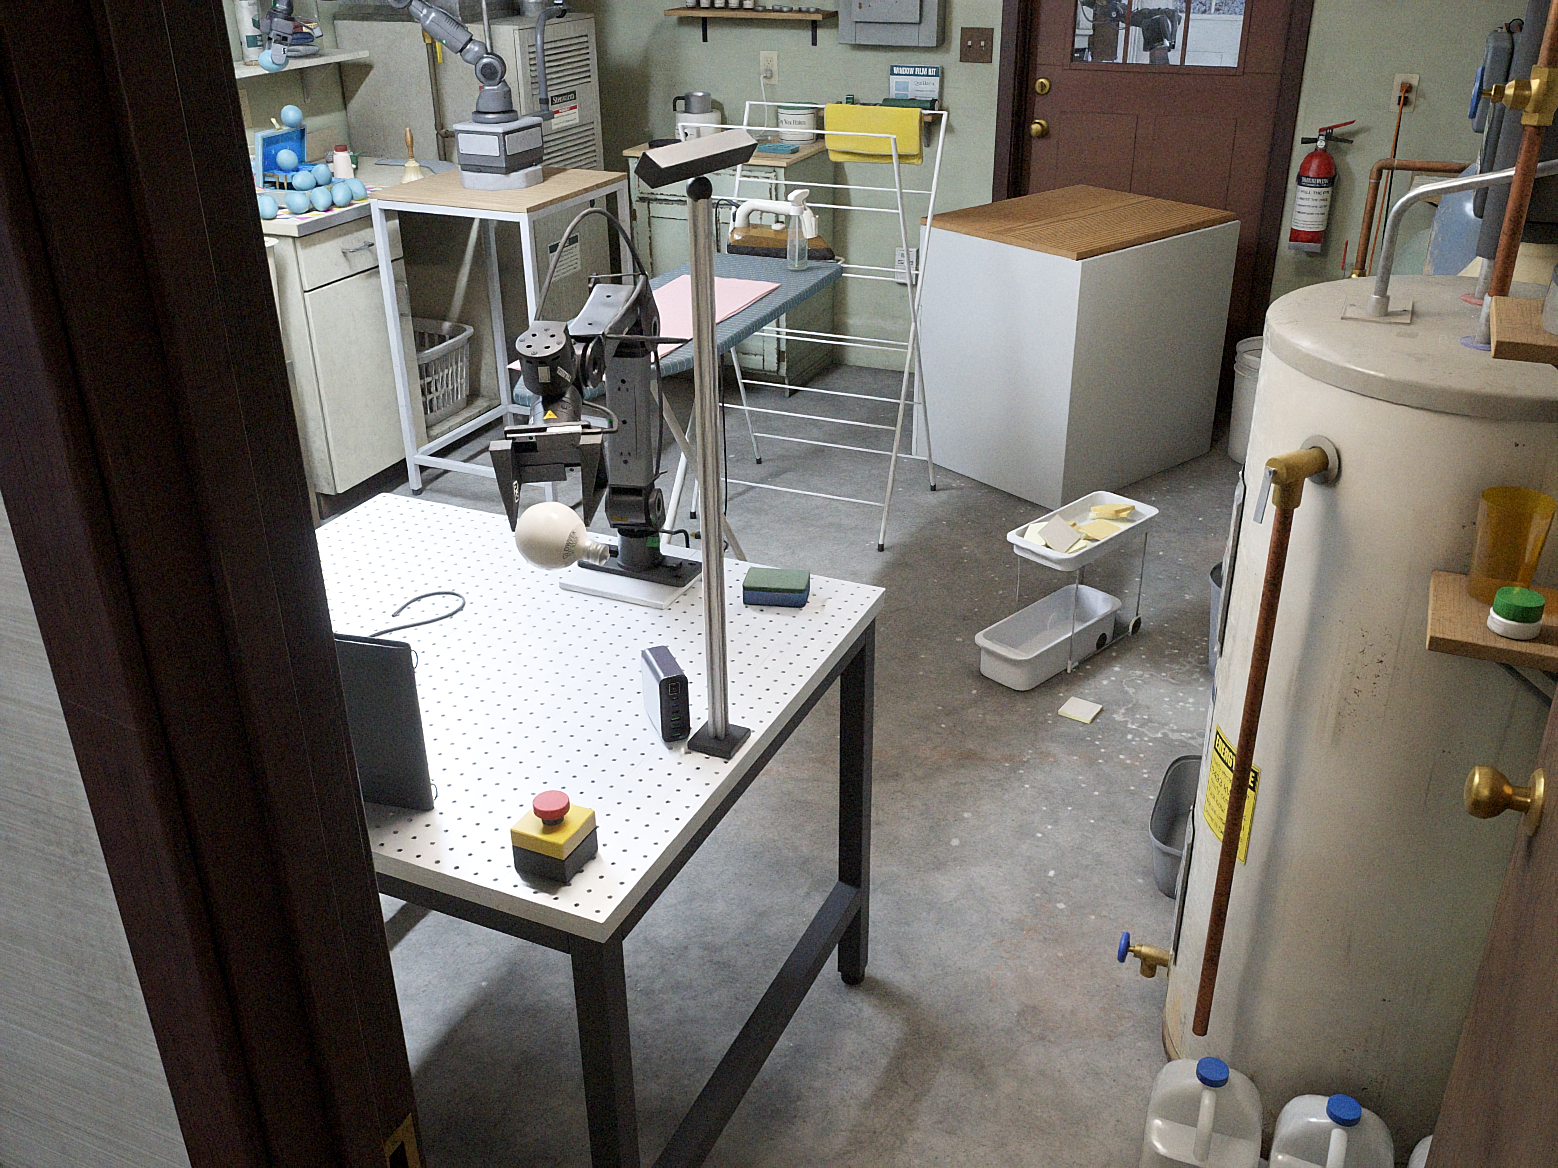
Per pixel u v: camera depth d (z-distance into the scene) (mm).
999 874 2694
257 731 758
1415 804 1751
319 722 819
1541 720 1685
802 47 5078
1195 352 4391
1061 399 4077
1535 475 1542
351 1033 882
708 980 2444
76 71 599
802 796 2930
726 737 1739
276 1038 833
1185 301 4260
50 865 820
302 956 830
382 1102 947
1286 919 1917
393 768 1611
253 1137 838
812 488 4411
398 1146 985
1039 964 2470
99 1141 941
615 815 1616
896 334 5395
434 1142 2136
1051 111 4927
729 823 2850
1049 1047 2294
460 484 4475
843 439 4793
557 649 1968
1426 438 1568
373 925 903
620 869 1528
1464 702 1676
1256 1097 1948
